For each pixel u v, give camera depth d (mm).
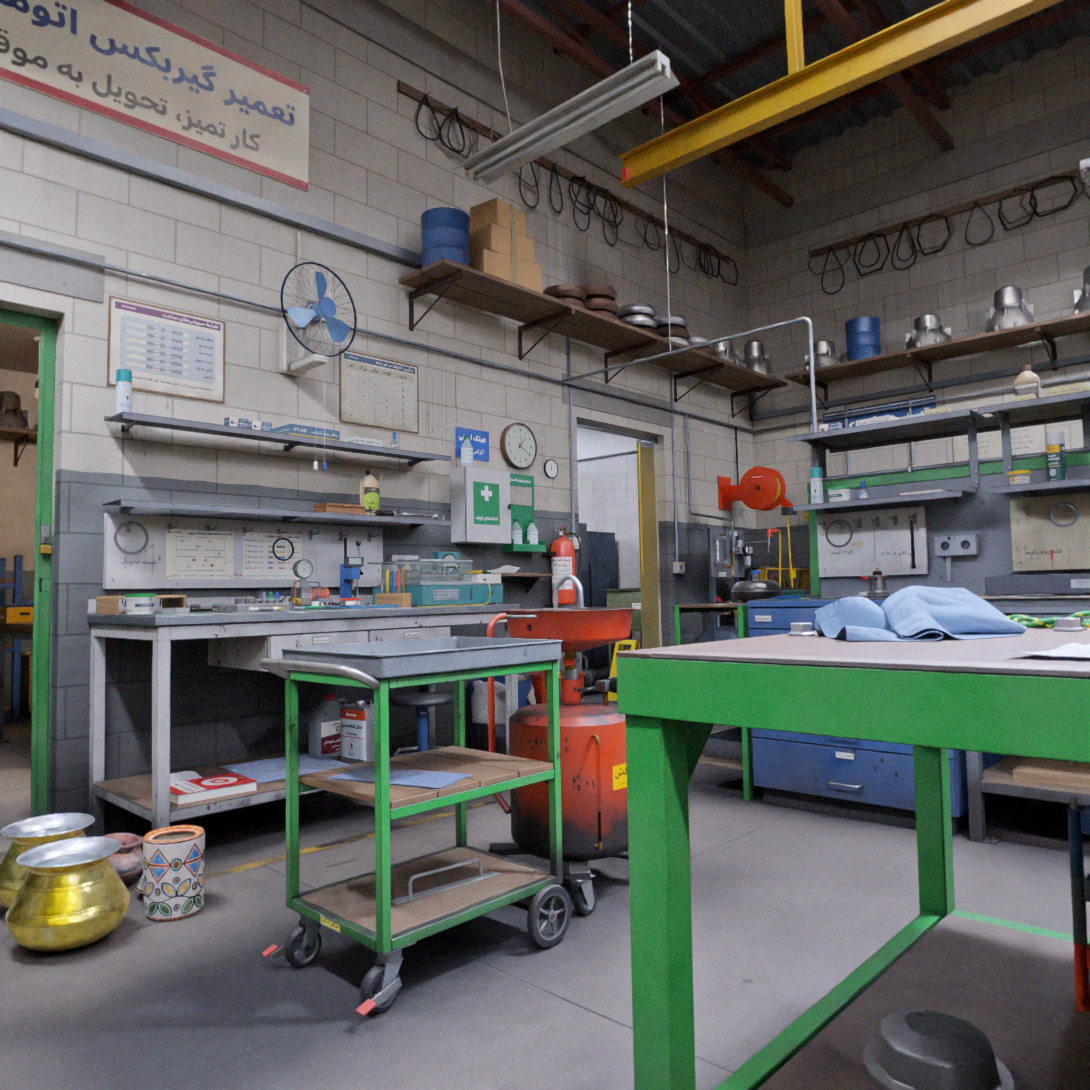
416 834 3170
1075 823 1342
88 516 3234
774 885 2541
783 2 5129
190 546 3492
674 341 5548
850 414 6514
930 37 3731
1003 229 5811
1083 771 2858
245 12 3858
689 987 1048
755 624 3547
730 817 3317
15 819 3457
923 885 1787
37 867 2078
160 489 3446
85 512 3227
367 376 4242
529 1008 1814
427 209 4613
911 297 6249
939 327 5794
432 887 2121
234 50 3806
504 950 2117
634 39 5367
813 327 6798
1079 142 5492
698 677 994
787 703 912
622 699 1073
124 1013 1811
